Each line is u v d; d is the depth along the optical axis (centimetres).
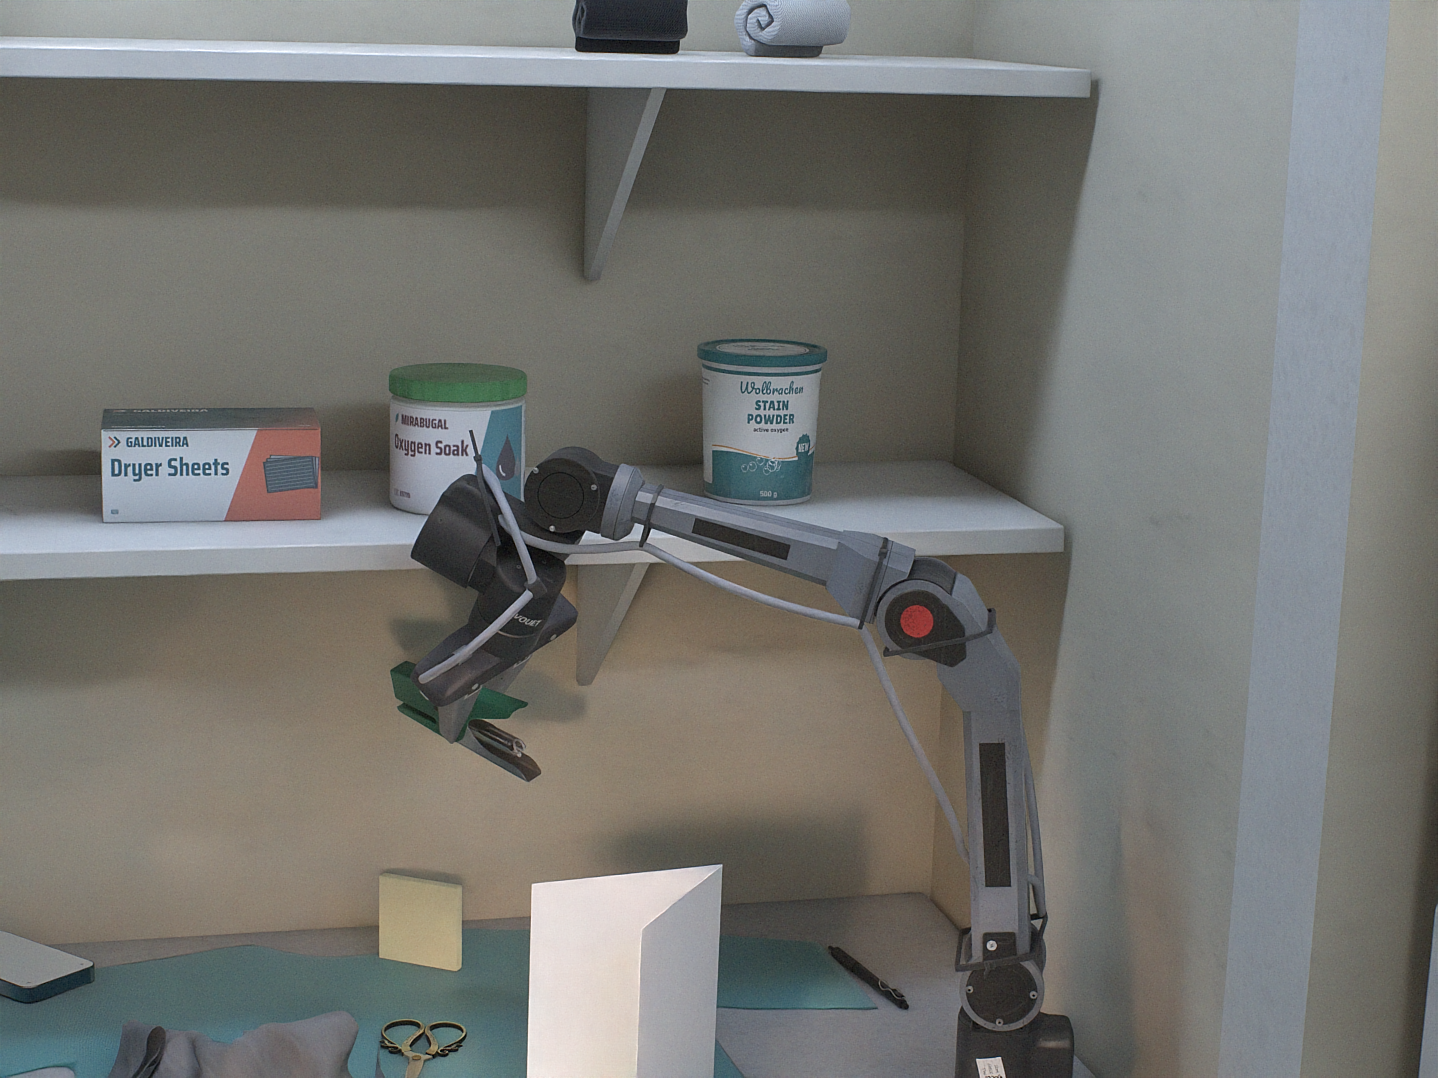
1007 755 181.2
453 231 218.7
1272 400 171.5
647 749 233.2
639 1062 175.2
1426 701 165.8
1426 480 162.3
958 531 203.8
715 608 231.9
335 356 218.4
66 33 207.3
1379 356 159.6
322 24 212.2
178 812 223.5
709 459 211.9
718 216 224.2
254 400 217.5
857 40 223.9
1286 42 168.1
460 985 215.9
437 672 183.9
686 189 223.0
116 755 221.0
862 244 228.0
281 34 211.6
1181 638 186.6
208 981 214.8
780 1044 206.3
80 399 213.8
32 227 209.9
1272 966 173.2
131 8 208.1
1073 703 207.3
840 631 235.5
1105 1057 202.3
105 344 213.4
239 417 201.5
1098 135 199.5
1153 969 192.8
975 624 178.4
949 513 209.8
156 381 215.1
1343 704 164.3
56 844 221.4
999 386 222.3
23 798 219.8
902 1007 214.6
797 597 233.7
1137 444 193.6
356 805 227.4
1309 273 165.8
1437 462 162.2
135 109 209.9
